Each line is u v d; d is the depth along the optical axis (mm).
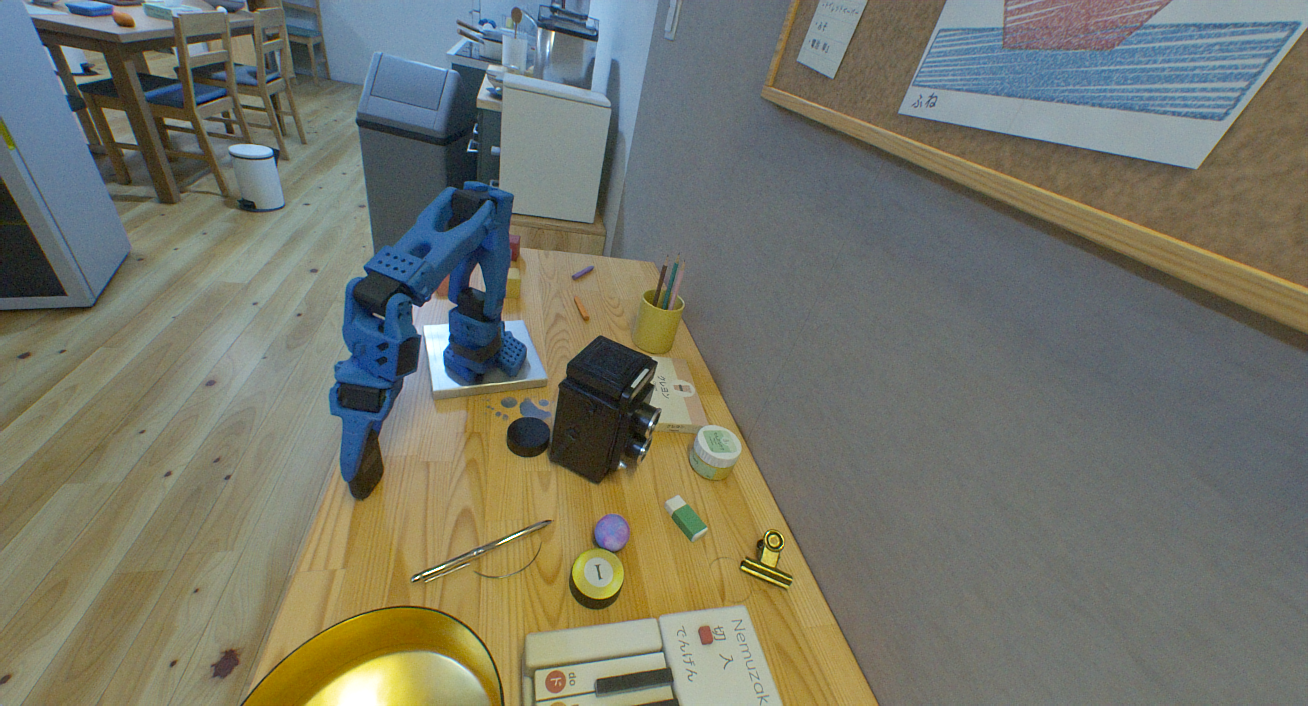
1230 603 221
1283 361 210
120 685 845
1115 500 264
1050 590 292
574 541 475
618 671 350
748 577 484
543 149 1446
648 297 784
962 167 342
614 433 485
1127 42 257
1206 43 227
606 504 519
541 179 1498
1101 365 273
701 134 856
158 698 842
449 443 541
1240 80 216
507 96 1341
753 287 654
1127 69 256
